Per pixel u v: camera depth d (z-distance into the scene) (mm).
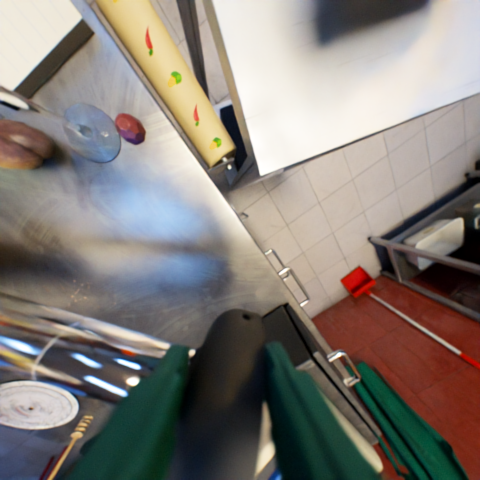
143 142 173
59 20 128
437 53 189
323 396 50
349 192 1188
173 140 176
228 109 710
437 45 187
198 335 278
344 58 178
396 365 1002
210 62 832
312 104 189
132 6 198
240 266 242
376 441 296
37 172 169
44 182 173
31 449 1679
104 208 189
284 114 189
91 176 177
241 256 237
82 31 135
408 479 704
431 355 949
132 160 177
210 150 265
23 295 211
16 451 1657
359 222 1289
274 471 160
